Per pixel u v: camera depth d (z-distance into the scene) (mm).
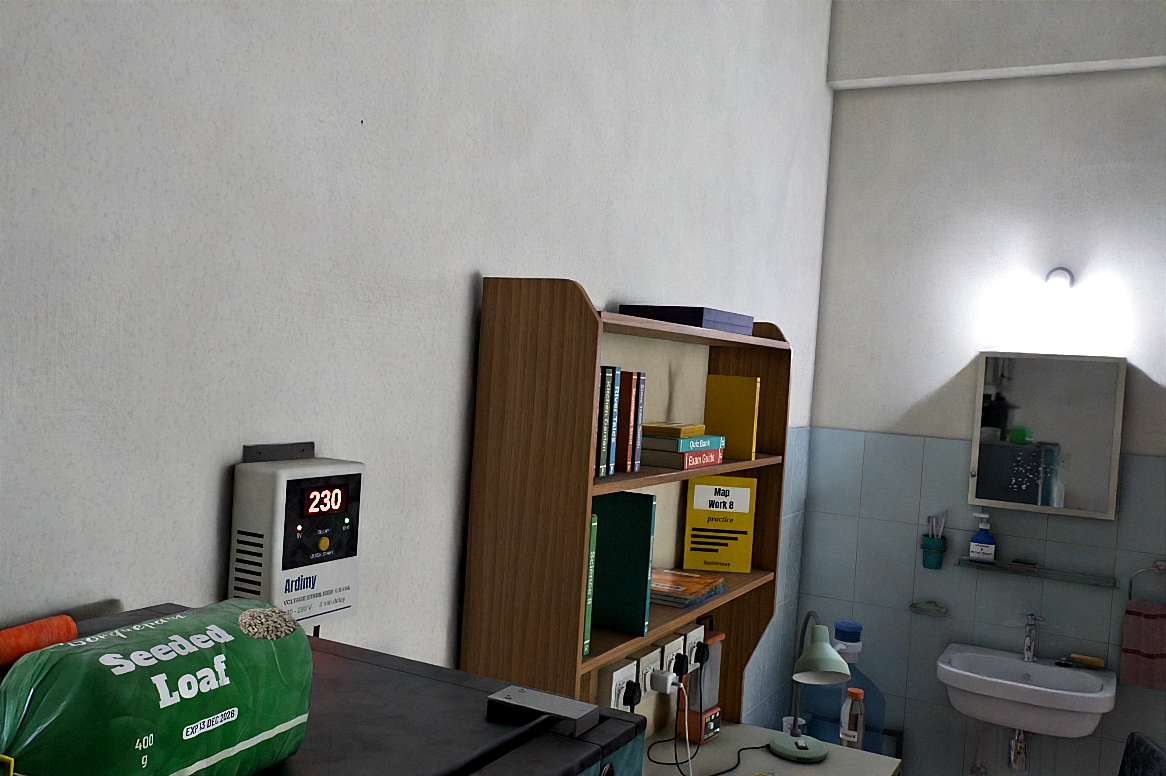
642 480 1887
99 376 1148
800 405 3596
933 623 3511
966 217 3474
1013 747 3159
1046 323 3358
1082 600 3299
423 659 1727
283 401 1399
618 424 1971
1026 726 3035
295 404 1420
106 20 1126
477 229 1778
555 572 1712
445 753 779
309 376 1440
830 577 3676
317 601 1362
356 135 1491
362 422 1547
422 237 1644
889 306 3592
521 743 842
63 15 1082
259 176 1334
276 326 1378
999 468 3291
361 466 1423
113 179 1147
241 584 1313
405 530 1658
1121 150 3259
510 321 1755
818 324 3708
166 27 1194
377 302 1558
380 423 1584
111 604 1183
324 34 1420
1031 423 3248
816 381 3711
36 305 1077
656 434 2153
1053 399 3218
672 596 2201
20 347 1065
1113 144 3270
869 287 3624
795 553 3643
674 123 2479
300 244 1407
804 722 3263
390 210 1569
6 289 1048
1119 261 3260
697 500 2606
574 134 2053
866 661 3616
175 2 1203
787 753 2458
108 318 1153
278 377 1388
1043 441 3231
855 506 3636
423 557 1706
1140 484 3224
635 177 2311
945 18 3403
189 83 1228
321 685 918
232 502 1332
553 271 2018
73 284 1113
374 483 1581
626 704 2033
